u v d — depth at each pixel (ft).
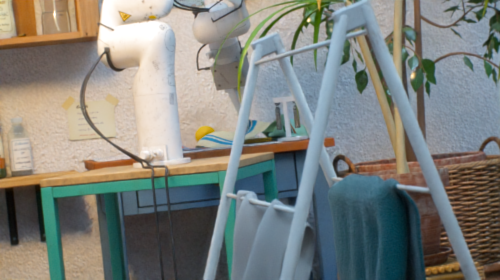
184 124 13.098
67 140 12.926
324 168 7.314
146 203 11.772
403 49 11.480
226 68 12.156
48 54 12.899
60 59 12.917
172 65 10.423
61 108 12.920
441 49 13.491
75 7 12.904
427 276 10.377
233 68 12.138
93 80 12.969
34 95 12.882
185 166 9.752
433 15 13.479
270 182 10.919
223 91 13.154
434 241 10.584
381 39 5.518
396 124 10.687
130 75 13.020
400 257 6.147
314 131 5.482
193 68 13.109
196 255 13.115
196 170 9.731
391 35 11.682
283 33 13.247
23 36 12.250
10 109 12.846
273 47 7.269
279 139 12.337
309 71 13.286
